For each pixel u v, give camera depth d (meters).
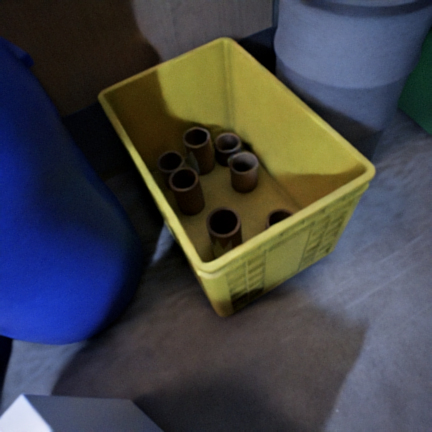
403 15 0.645
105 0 0.767
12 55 0.495
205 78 1.004
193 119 1.102
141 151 1.090
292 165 0.947
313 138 0.784
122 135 0.783
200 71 0.976
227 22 0.975
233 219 0.882
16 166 0.463
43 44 0.772
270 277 0.854
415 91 1.113
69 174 0.598
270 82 0.835
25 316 0.658
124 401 0.782
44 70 0.820
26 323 0.686
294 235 0.698
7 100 0.446
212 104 1.096
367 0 0.661
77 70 0.864
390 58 0.734
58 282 0.645
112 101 0.902
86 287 0.729
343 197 0.672
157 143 1.100
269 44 1.115
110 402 0.696
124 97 0.911
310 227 0.703
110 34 0.836
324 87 0.821
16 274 0.553
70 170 0.602
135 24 0.848
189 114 1.077
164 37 0.915
